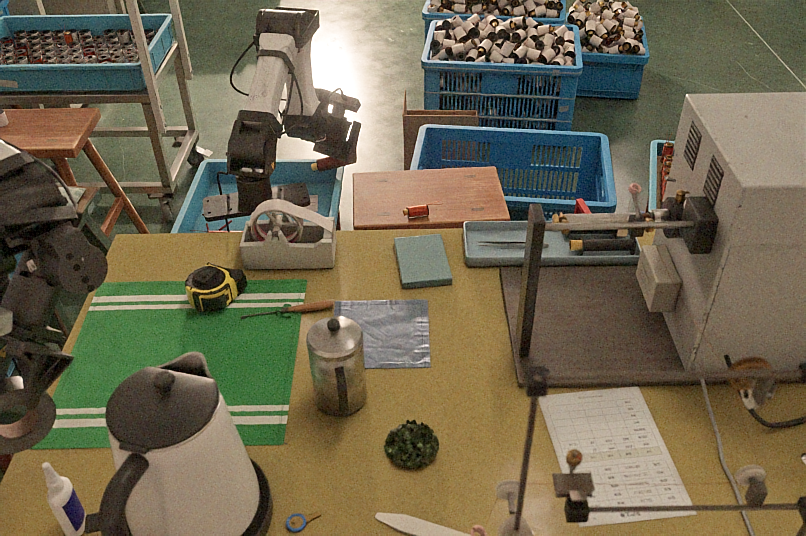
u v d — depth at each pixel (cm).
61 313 193.3
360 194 194.5
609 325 119.1
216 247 137.8
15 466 102.0
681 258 112.1
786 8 418.9
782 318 104.6
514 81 295.1
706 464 100.4
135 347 118.6
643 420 106.1
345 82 358.8
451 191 194.9
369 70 368.2
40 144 216.5
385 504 96.6
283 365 115.1
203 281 123.2
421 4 432.4
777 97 107.3
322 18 419.1
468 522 94.5
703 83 351.9
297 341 119.0
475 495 97.4
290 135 169.6
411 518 94.5
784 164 94.0
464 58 297.0
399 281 129.8
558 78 292.6
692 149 106.3
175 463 79.2
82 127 223.7
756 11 416.4
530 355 114.5
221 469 83.8
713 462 100.6
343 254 135.7
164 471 79.4
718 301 102.6
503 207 189.1
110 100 244.7
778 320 104.9
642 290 118.6
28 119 227.9
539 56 292.8
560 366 112.7
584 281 127.3
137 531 86.9
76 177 299.3
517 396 109.9
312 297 127.0
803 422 105.4
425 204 190.6
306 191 149.3
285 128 168.4
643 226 99.7
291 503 96.9
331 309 124.7
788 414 106.5
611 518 94.5
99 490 98.9
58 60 252.3
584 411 107.5
